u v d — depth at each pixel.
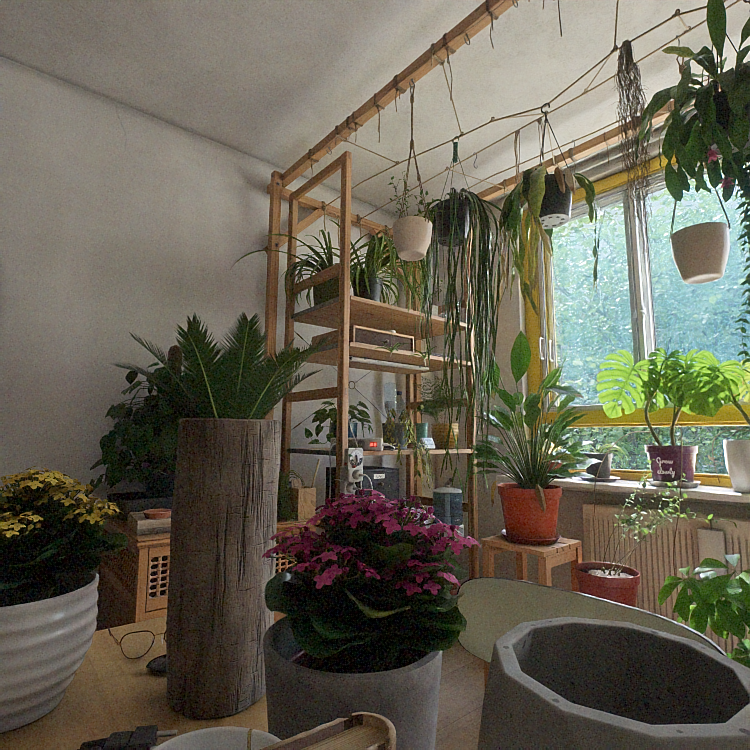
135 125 2.088
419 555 0.345
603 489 2.046
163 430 1.783
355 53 1.777
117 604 1.545
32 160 1.823
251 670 0.468
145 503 1.699
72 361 1.850
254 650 0.473
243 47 1.750
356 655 0.356
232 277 2.321
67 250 1.874
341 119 2.157
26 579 0.438
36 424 1.755
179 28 1.665
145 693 0.486
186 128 2.224
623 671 0.255
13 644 0.403
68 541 0.466
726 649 1.729
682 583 1.250
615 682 0.256
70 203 1.896
